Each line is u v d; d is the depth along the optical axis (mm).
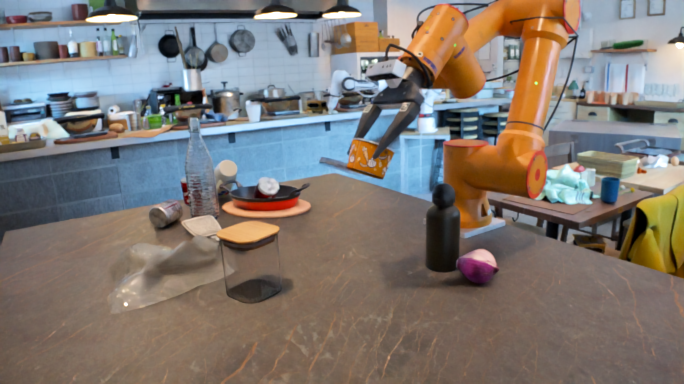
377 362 691
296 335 773
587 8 5119
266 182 1412
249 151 3442
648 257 1597
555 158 3949
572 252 1050
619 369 630
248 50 5328
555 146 3001
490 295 876
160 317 843
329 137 3785
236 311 859
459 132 4267
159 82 4980
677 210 1729
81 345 752
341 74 3324
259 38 5482
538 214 1910
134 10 4178
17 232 1362
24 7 4136
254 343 753
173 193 3200
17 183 2662
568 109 5202
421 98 817
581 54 5199
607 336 714
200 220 1328
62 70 4441
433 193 968
